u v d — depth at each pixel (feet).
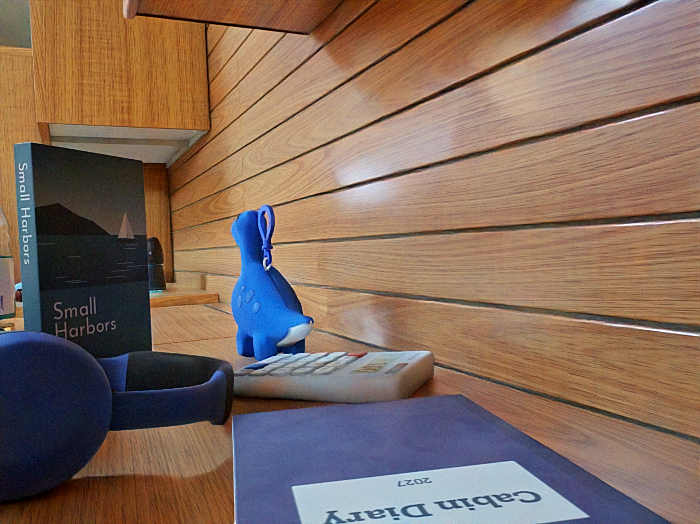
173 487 0.901
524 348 1.375
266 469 0.793
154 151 5.193
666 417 1.053
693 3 0.973
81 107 3.810
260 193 3.187
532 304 1.344
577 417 1.168
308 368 1.440
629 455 0.956
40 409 0.855
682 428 1.027
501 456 0.805
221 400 1.130
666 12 1.016
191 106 4.090
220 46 3.811
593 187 1.173
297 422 1.001
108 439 1.152
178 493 0.878
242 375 1.462
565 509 0.641
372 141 2.001
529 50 1.318
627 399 1.126
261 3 2.104
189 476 0.943
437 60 1.634
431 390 1.429
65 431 0.879
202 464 0.994
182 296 4.077
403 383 1.314
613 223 1.142
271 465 0.807
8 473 0.830
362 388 1.315
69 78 3.780
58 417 0.872
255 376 1.445
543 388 1.326
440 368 1.704
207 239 4.465
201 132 4.307
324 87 2.343
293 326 1.761
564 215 1.245
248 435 0.942
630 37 1.081
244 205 3.494
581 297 1.214
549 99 1.267
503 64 1.408
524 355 1.376
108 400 0.936
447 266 1.639
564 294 1.255
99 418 0.921
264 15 2.212
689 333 1.008
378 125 1.958
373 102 1.981
